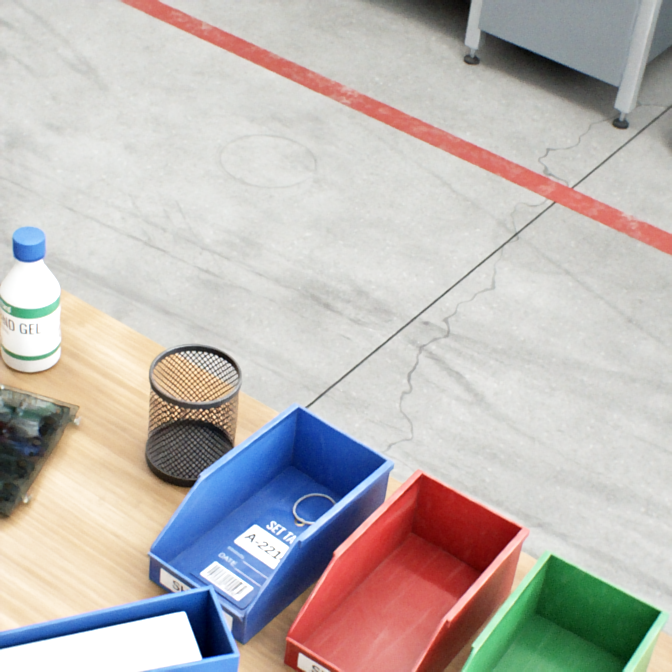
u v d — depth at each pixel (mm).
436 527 1370
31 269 1455
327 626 1298
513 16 3762
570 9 3661
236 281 3115
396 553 1371
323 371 2926
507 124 3705
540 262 3277
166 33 3877
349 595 1325
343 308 3083
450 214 3382
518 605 1263
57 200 3268
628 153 3660
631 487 2767
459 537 1359
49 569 1320
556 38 3719
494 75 3885
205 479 1320
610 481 2773
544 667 1289
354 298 3112
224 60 3802
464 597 1242
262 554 1352
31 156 3387
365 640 1291
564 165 3588
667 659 1315
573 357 3038
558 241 3344
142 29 3880
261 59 3824
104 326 1579
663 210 3483
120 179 3354
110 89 3640
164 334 2962
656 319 3163
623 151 3664
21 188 3288
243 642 1277
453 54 3948
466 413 2875
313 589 1255
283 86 3734
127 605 909
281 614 1309
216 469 1328
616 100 3712
